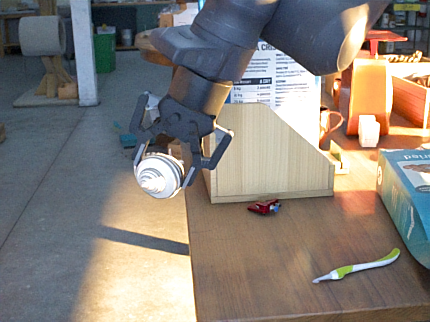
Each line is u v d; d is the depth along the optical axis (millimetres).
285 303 668
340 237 837
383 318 658
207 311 656
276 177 974
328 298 676
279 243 824
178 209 2682
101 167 3326
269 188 980
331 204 963
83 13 4732
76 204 2769
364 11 640
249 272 744
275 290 698
